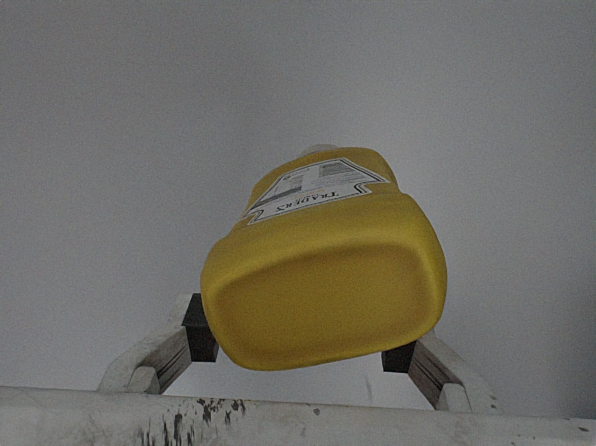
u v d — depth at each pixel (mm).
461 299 436
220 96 453
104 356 493
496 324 434
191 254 470
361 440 97
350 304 116
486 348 437
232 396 476
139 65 462
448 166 428
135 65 463
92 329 493
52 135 481
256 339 122
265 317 119
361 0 427
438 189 431
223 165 458
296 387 466
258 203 169
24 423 99
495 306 432
